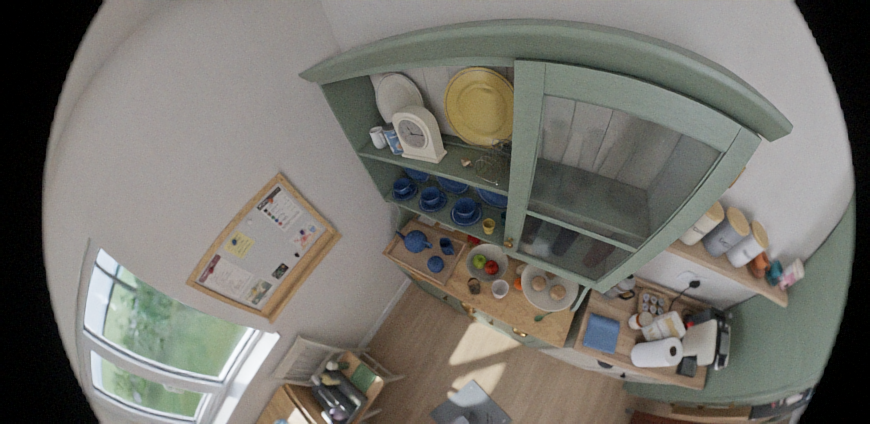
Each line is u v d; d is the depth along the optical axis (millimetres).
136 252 224
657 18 190
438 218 915
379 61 381
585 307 821
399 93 712
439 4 412
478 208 869
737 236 249
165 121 256
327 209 965
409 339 1635
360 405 925
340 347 1210
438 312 1754
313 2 485
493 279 986
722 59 137
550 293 813
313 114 732
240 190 573
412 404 1281
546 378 1250
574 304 815
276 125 618
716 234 319
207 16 212
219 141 451
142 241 248
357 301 1385
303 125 714
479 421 1128
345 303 1278
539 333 815
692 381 404
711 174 176
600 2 241
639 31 238
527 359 1376
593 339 701
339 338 1310
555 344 769
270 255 743
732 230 262
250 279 672
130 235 201
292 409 752
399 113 571
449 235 1195
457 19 432
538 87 272
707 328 420
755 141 91
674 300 659
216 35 280
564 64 225
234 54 369
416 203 997
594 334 713
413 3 434
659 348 461
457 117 651
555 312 857
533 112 309
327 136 831
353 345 1483
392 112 802
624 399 954
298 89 632
